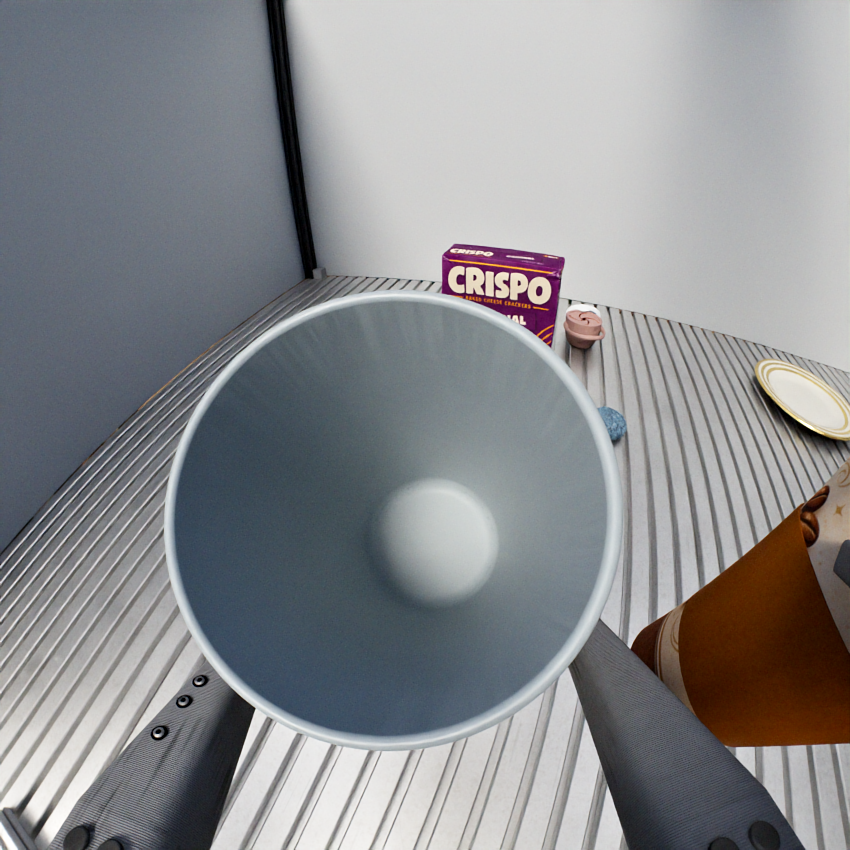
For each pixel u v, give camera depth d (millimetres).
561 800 211
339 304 72
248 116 660
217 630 57
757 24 328
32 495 427
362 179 843
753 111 433
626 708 51
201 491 71
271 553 92
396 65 625
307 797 216
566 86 558
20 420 398
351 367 91
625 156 611
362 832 195
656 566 360
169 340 670
